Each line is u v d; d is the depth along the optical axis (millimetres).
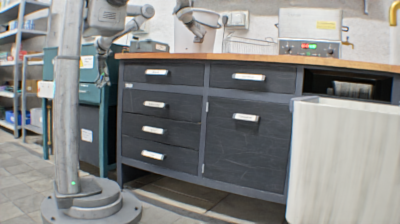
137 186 1773
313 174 422
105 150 1703
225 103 1312
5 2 2773
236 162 1306
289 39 1327
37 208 1238
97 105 1849
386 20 1433
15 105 2558
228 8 1942
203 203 1598
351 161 390
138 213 1282
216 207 1553
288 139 1183
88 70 1690
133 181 1857
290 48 1326
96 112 1724
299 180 440
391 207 362
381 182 368
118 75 1738
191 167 1425
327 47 1241
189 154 1425
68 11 1056
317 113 408
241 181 1300
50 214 1126
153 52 1497
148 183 1859
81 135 1820
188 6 1206
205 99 1359
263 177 1247
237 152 1300
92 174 1893
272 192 1231
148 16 1543
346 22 1559
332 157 404
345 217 401
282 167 1202
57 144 1104
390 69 932
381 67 950
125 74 1597
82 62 1716
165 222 1310
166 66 1455
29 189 1441
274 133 1211
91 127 1759
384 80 1336
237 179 1309
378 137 366
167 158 1493
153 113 1516
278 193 1217
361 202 386
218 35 1990
